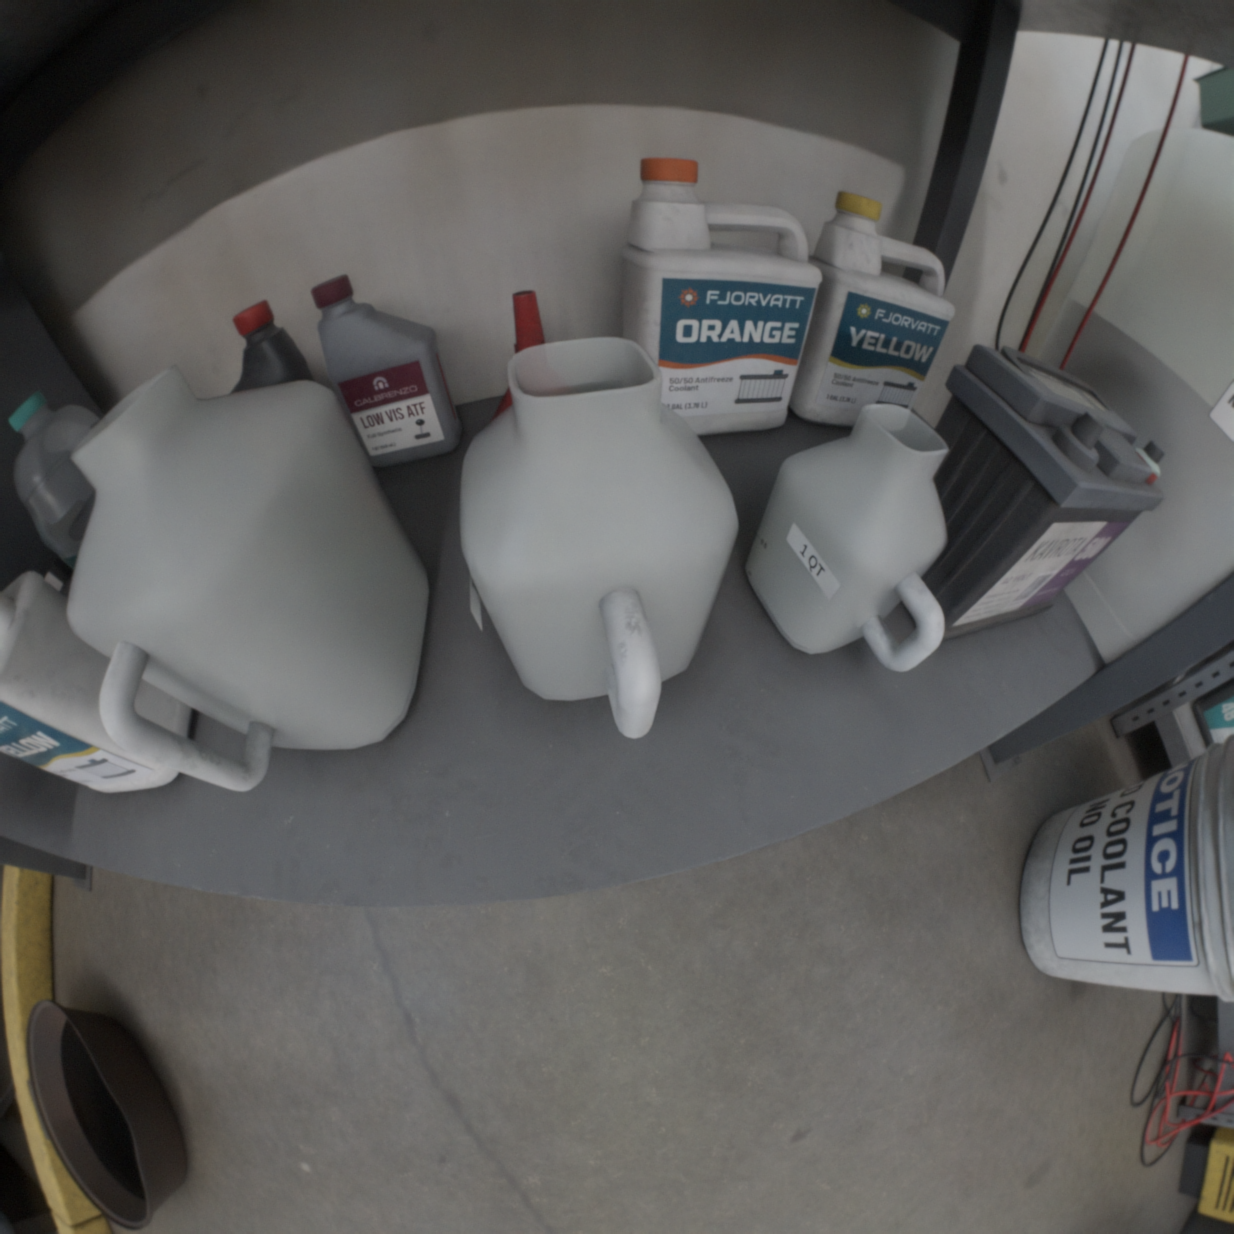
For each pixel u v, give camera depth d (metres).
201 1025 0.240
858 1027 0.279
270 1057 0.242
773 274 0.270
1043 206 0.230
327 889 0.209
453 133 0.234
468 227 0.340
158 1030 0.209
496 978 0.341
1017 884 0.328
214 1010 0.259
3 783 0.189
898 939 0.329
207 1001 0.264
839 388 0.400
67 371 0.187
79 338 0.204
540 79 0.195
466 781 0.253
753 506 0.374
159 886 0.340
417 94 0.181
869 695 0.273
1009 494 0.182
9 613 0.093
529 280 0.420
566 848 0.231
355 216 0.285
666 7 0.121
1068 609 0.304
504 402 0.378
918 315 0.302
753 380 0.371
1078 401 0.149
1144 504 0.145
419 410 0.375
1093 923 0.185
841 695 0.274
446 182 0.284
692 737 0.265
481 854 0.228
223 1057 0.221
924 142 0.220
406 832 0.234
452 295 0.413
